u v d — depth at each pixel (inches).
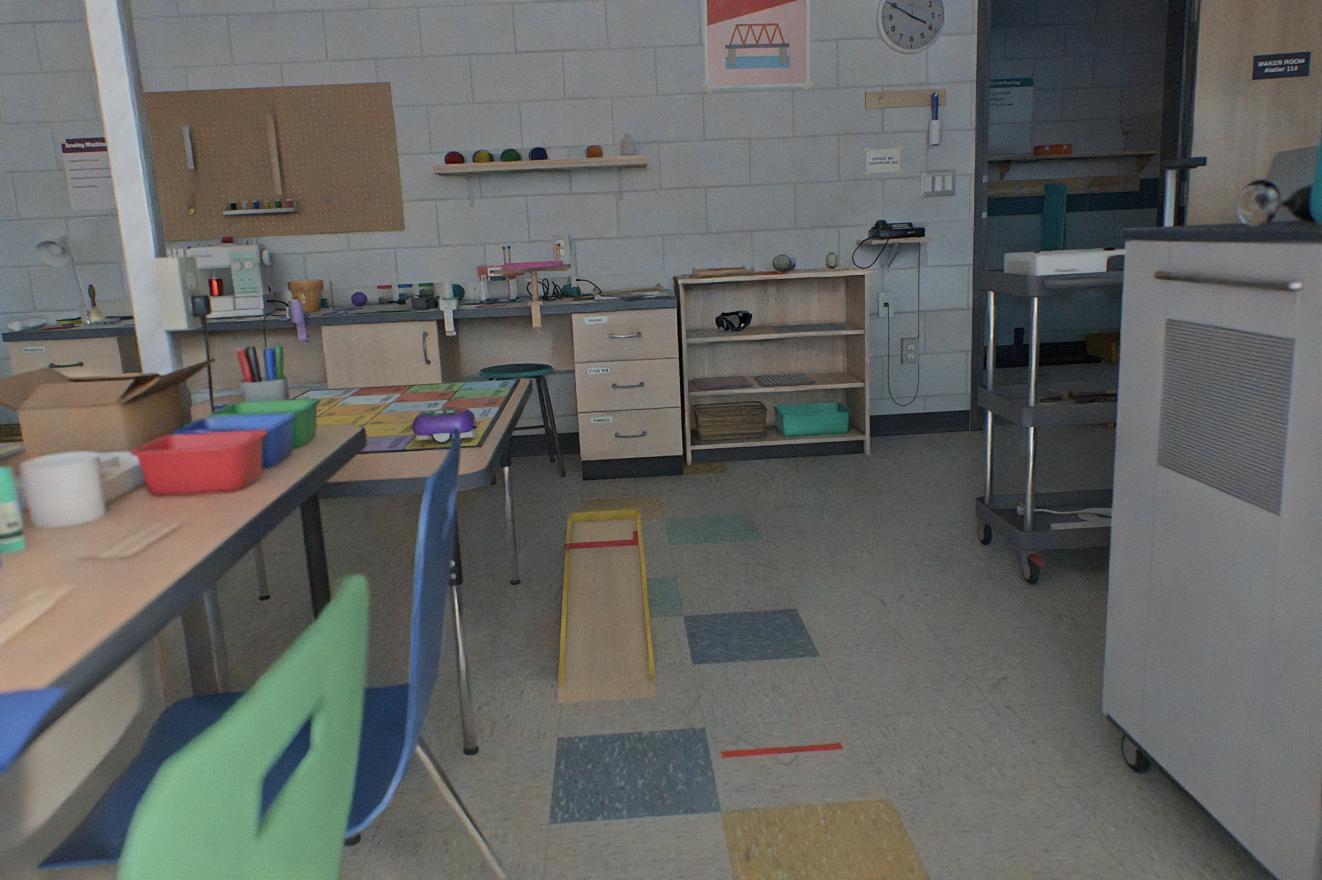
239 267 157.29
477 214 173.75
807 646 95.74
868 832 66.39
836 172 175.30
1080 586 107.47
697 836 66.86
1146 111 260.67
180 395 66.43
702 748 78.04
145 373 59.74
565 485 160.69
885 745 77.18
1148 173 264.00
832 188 175.83
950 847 64.40
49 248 157.62
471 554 128.24
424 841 67.77
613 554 110.69
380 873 64.58
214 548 40.20
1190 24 173.82
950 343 182.62
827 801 70.14
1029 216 264.78
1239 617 55.58
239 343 173.55
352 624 28.60
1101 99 259.46
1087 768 72.67
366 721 51.76
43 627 32.52
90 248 171.69
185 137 165.94
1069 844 64.12
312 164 169.46
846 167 175.21
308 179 169.93
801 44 170.49
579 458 179.21
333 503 156.58
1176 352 60.40
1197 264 57.65
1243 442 54.34
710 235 176.47
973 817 67.47
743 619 102.99
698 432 174.63
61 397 55.44
